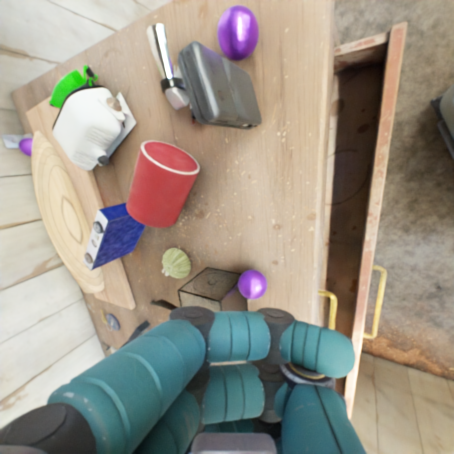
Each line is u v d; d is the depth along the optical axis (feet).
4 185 1.765
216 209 1.109
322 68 0.715
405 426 2.903
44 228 2.018
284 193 0.911
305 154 0.823
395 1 2.449
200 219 1.183
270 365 0.489
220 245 1.173
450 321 3.184
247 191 0.991
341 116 1.520
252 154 0.924
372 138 1.476
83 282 1.812
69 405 0.211
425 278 3.163
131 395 0.239
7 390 1.899
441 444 2.702
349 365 0.386
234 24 0.678
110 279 1.804
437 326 3.287
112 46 1.097
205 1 0.821
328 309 2.044
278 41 0.750
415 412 3.052
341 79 1.455
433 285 3.143
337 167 1.632
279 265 1.035
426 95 2.567
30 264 1.954
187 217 1.225
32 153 1.575
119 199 1.478
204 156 1.042
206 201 1.124
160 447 0.303
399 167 2.901
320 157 0.806
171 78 0.841
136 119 1.175
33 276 1.982
